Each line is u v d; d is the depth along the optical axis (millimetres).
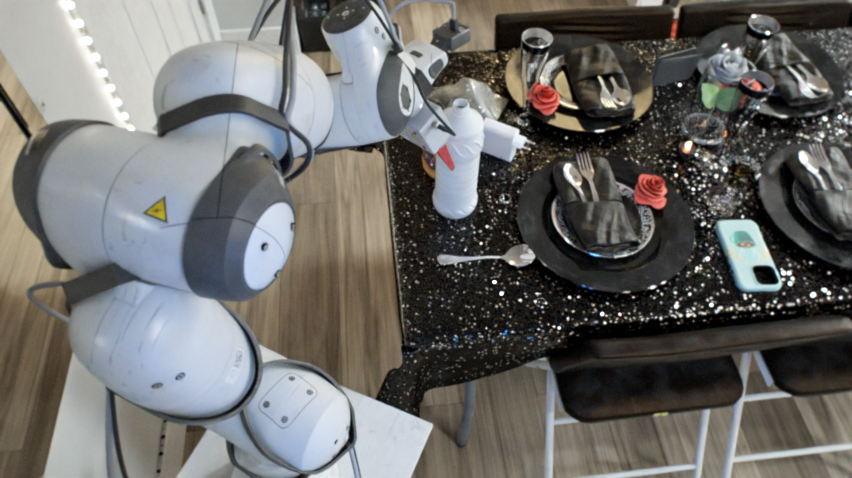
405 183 1295
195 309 526
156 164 458
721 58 1260
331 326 1942
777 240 1225
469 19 2865
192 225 439
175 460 1643
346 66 804
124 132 487
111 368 485
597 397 1348
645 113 1429
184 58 499
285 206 483
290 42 576
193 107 486
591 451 1731
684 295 1148
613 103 1386
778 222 1225
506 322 1110
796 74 1450
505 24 1564
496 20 1563
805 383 1375
